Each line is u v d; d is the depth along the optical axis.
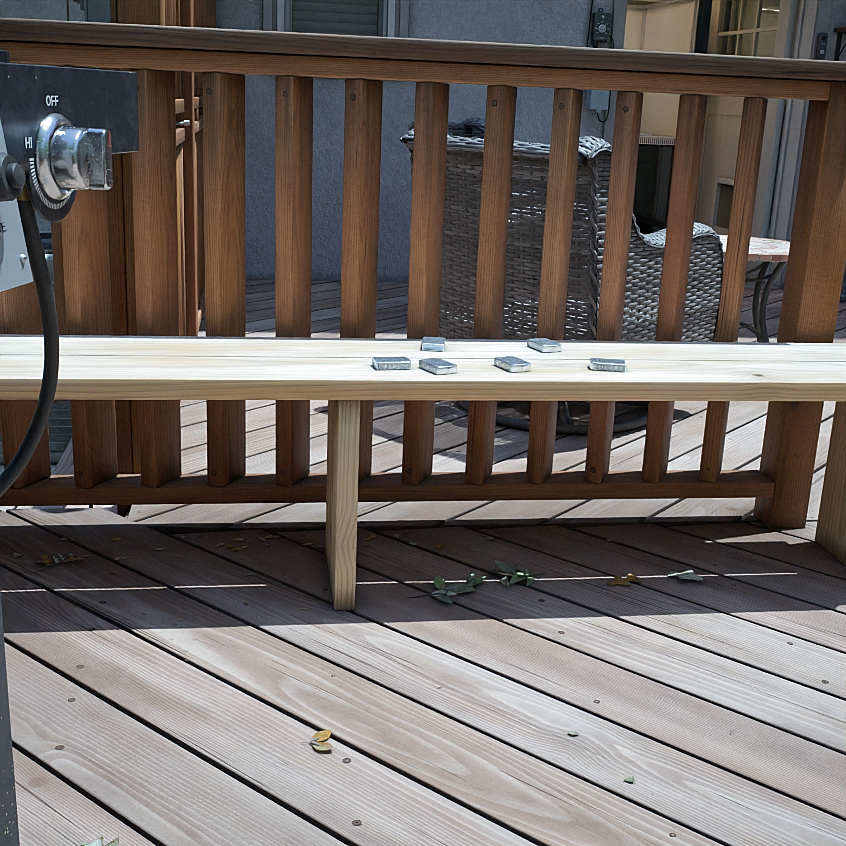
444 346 2.096
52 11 5.015
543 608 2.054
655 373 2.001
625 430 3.177
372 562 2.222
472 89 5.382
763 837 1.430
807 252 2.318
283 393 1.855
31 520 2.357
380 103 2.167
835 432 2.342
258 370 1.898
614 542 2.386
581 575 2.203
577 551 2.320
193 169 3.342
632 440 3.120
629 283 2.961
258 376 1.858
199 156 4.305
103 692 1.704
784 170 5.846
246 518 2.422
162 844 1.373
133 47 2.014
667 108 6.890
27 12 5.001
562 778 1.537
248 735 1.609
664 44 6.944
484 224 2.205
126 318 2.404
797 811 1.486
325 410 3.273
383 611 2.012
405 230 5.534
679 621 2.025
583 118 5.500
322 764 1.547
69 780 1.490
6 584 2.054
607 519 2.506
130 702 1.680
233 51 2.074
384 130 5.378
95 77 1.063
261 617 1.968
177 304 2.226
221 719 1.647
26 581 2.068
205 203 2.121
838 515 2.330
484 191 2.188
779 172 5.879
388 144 5.400
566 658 1.870
